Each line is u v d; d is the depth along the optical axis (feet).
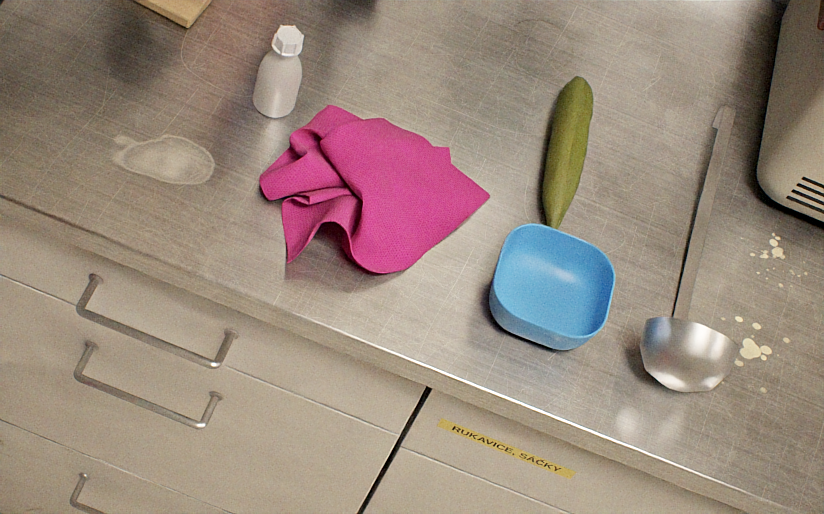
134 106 3.561
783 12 4.476
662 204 3.841
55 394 4.296
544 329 3.316
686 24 4.311
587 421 3.363
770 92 4.117
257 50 3.782
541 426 3.395
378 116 3.756
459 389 3.370
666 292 3.662
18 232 3.536
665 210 3.831
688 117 4.070
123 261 3.369
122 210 3.367
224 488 4.483
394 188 3.511
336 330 3.330
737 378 3.558
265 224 3.453
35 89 3.510
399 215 3.496
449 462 3.837
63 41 3.625
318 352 3.559
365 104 3.769
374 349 3.339
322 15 3.923
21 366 4.205
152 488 4.681
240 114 3.636
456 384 3.355
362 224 3.413
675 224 3.810
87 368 4.068
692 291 3.658
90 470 4.726
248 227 3.435
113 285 3.607
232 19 3.825
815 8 3.942
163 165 3.477
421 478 3.973
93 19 3.696
